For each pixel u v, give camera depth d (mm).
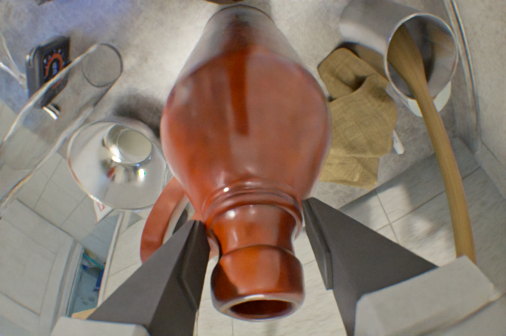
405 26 246
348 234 63
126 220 1319
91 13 243
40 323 1203
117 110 343
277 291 66
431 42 225
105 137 365
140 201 388
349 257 54
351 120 365
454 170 186
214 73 105
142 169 405
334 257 58
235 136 94
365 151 382
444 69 214
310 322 458
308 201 89
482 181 386
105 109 339
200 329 599
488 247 316
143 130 310
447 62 208
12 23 209
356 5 248
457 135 414
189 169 101
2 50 210
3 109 1068
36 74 212
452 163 188
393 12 190
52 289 1475
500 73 205
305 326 458
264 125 96
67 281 1664
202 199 95
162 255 70
